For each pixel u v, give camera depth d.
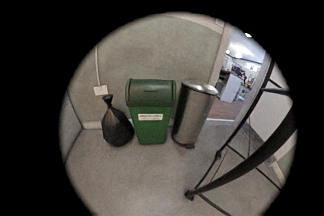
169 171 0.620
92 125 0.697
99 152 0.571
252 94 1.027
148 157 0.672
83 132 0.649
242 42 1.762
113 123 0.524
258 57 2.148
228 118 1.511
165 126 0.643
